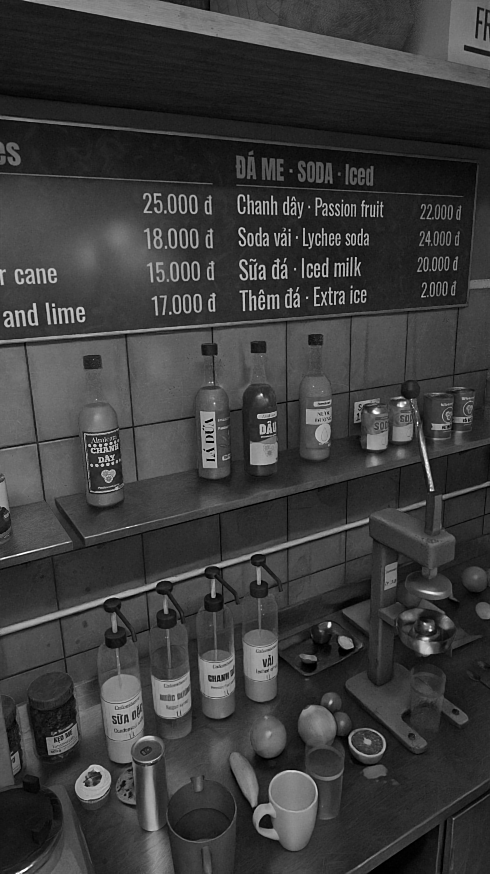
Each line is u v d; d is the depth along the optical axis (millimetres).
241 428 1384
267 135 1260
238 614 1506
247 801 1082
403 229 1475
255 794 1072
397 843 1002
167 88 983
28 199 1029
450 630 1208
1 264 1030
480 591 1723
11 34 745
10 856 796
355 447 1462
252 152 1223
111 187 1096
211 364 1306
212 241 1222
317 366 1457
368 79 967
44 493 1179
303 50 838
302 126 1275
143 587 1323
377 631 1308
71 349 1143
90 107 1071
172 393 1273
